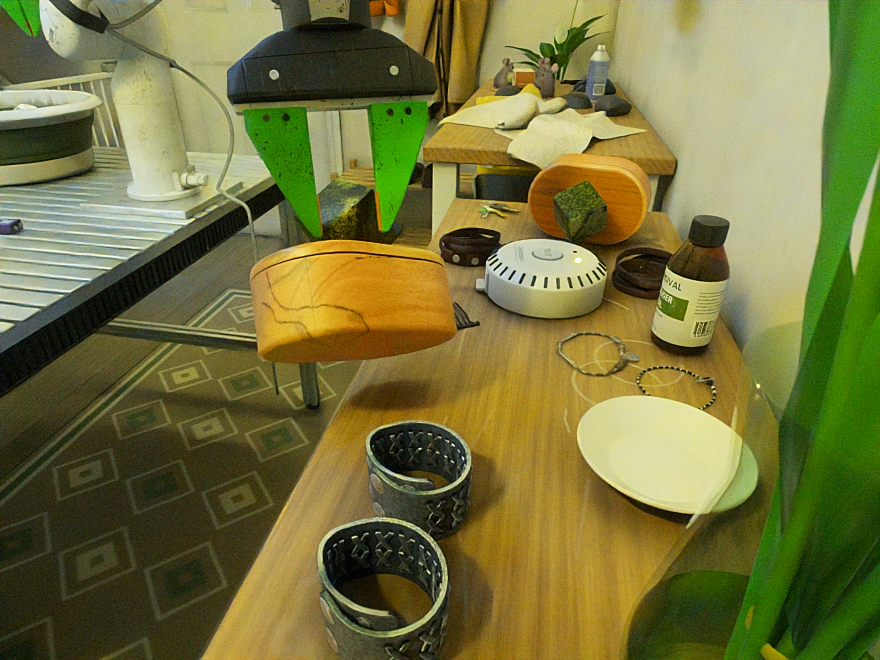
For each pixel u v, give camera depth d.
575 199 0.665
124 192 1.012
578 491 0.356
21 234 0.860
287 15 0.346
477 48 2.144
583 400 0.439
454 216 0.821
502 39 2.158
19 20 1.040
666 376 0.469
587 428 0.377
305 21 0.339
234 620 0.279
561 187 0.710
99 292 0.699
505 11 2.110
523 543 0.321
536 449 0.390
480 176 1.477
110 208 0.945
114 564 1.175
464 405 0.432
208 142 2.677
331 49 0.349
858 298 0.109
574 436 0.402
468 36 2.114
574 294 0.538
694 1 0.907
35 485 1.364
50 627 1.055
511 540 0.323
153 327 1.608
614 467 0.364
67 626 1.057
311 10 0.332
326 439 0.396
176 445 1.494
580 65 2.150
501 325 0.541
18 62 2.583
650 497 0.339
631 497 0.322
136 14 0.826
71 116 1.091
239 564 1.178
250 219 0.993
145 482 1.377
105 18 0.813
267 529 1.258
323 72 0.350
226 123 2.606
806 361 0.127
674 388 0.454
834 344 0.133
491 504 0.346
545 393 0.446
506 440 0.397
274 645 0.268
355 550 0.288
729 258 0.620
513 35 2.144
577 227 0.666
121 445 1.491
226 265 2.539
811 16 0.484
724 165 0.671
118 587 1.129
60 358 1.862
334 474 0.367
